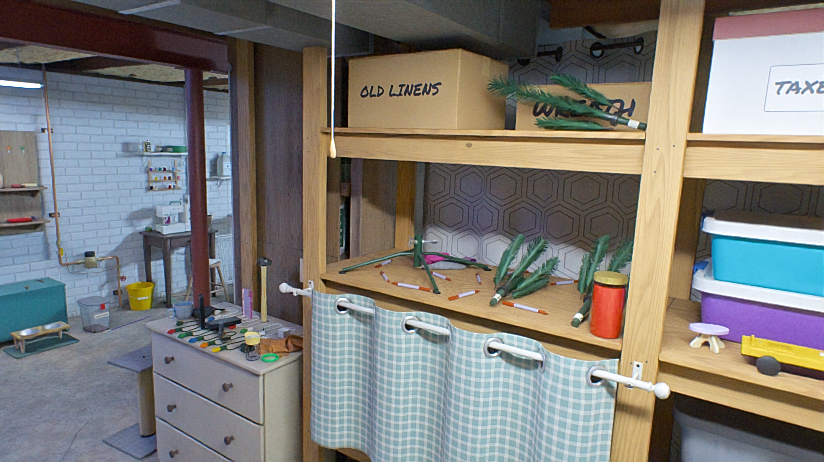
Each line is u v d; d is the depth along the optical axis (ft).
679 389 4.364
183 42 8.668
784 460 4.413
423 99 5.379
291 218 8.561
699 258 6.074
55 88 14.983
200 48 8.933
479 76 5.417
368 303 5.887
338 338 6.043
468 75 5.239
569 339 4.859
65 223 15.641
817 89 3.588
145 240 17.470
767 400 4.012
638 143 4.311
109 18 7.559
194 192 9.101
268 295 9.143
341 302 5.959
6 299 13.626
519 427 4.983
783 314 4.339
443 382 5.395
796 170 3.736
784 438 4.442
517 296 5.658
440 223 8.034
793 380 3.897
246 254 9.001
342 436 6.291
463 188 7.918
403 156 5.687
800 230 4.132
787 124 3.705
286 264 8.771
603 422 4.482
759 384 4.030
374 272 6.660
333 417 6.222
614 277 4.531
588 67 6.530
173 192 18.369
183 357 7.817
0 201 14.143
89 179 16.036
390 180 8.170
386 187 8.107
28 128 14.566
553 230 7.012
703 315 4.746
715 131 3.959
